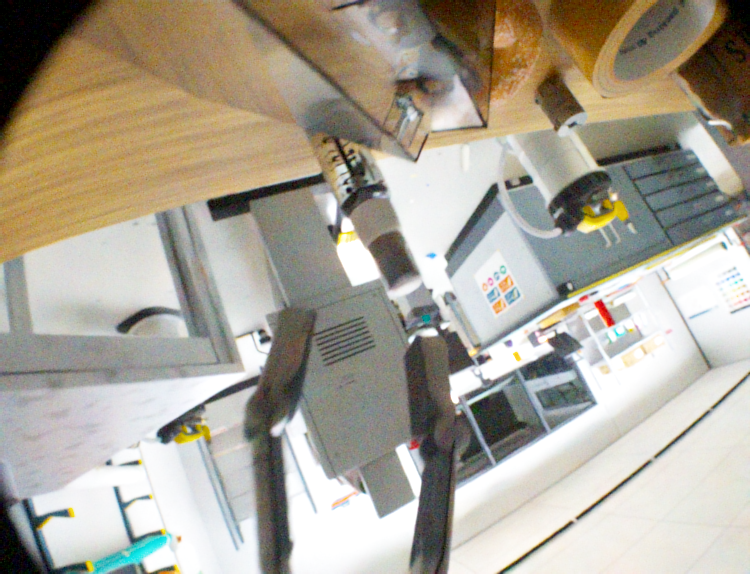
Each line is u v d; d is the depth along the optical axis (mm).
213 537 3722
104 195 195
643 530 2776
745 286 5219
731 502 2458
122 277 1677
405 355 151
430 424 124
